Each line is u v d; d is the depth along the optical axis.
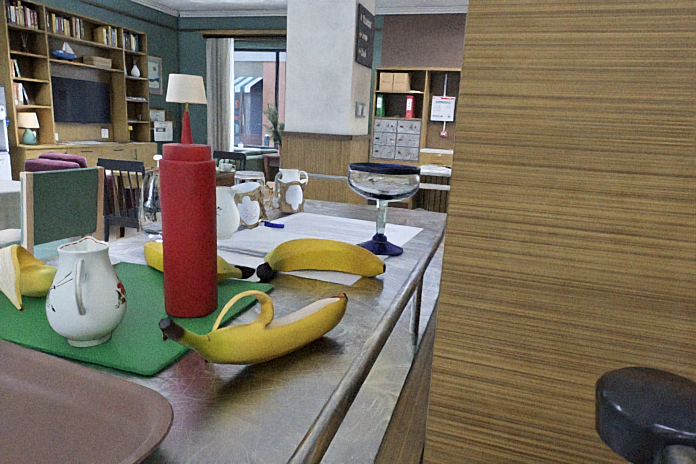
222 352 0.371
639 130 0.210
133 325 0.470
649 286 0.220
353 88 2.678
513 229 0.234
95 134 6.767
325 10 2.604
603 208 0.220
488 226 0.237
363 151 2.981
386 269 0.710
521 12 0.215
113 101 6.978
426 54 7.049
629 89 0.208
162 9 7.779
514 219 0.233
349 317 0.527
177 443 0.311
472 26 0.222
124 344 0.431
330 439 0.216
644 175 0.212
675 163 0.208
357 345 0.461
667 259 0.216
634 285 0.222
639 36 0.203
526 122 0.223
